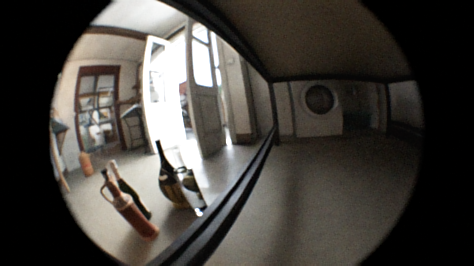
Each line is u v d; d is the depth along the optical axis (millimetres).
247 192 257
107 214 197
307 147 918
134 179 632
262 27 248
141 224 192
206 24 177
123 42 919
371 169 330
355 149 616
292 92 1119
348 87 1246
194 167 852
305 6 112
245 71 1311
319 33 225
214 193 520
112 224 159
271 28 251
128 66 1661
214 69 1187
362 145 626
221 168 799
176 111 1771
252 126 1376
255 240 234
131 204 199
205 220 149
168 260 55
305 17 161
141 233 178
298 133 1203
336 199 295
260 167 377
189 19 697
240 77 1179
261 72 679
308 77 831
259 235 252
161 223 289
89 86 1265
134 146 2045
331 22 139
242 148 1187
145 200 419
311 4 96
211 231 124
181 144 1726
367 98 955
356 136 854
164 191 353
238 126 1329
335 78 712
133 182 586
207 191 539
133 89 1966
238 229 290
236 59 1136
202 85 1005
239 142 1371
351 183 333
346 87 1264
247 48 338
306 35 262
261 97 1423
